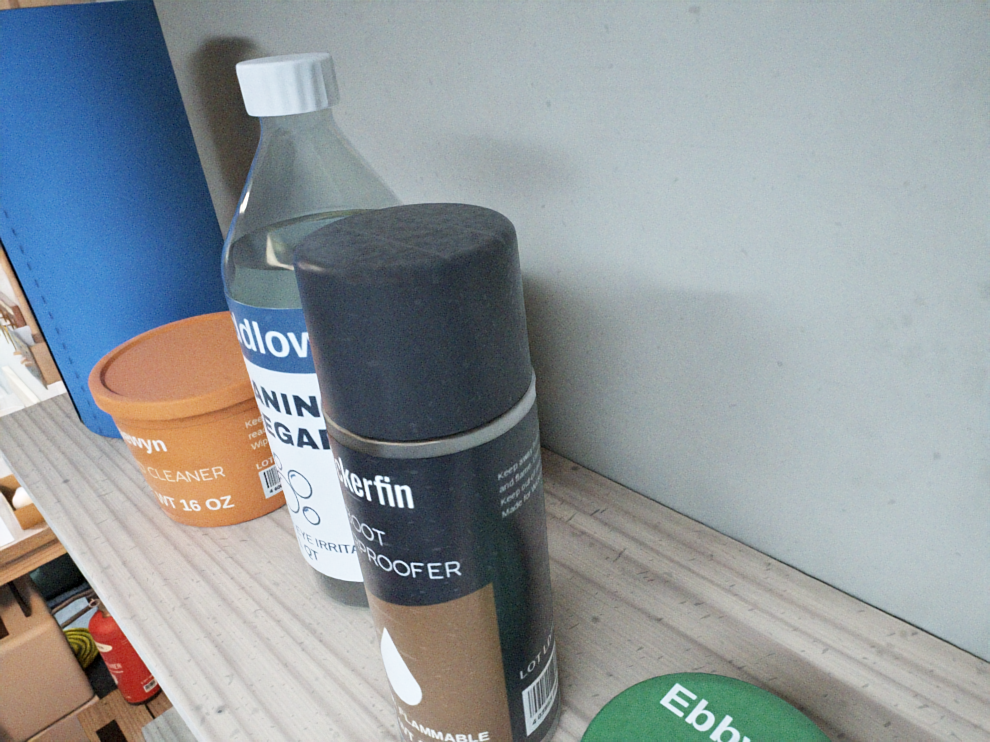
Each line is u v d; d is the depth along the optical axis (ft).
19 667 6.600
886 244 0.855
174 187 1.514
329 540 1.062
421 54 1.294
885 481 0.979
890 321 0.887
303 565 1.247
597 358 1.283
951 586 0.972
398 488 0.669
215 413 1.226
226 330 1.436
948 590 0.978
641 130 1.031
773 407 1.059
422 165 1.419
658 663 1.009
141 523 1.391
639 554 1.197
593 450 1.394
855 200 0.860
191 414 1.198
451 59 1.246
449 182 1.381
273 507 1.377
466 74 1.234
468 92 1.248
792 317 0.979
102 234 1.445
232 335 1.412
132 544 1.339
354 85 1.473
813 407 1.011
